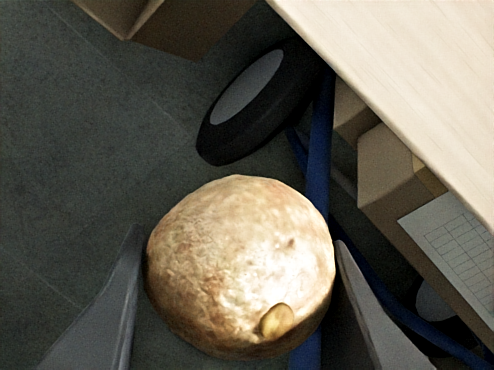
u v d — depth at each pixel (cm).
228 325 16.7
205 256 16.5
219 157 91.8
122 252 17.5
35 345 141.9
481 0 21.9
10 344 142.6
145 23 85.2
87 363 14.4
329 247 17.9
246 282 16.4
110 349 14.8
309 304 17.1
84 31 105.3
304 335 17.8
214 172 115.9
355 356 16.7
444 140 24.6
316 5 22.6
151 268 17.7
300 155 87.0
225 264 16.4
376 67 23.5
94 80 109.4
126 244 17.8
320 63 90.4
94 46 106.5
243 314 16.5
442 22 22.4
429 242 74.2
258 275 16.4
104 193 120.4
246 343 17.0
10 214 124.9
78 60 107.9
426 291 113.0
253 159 113.9
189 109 110.4
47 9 104.1
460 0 22.0
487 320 78.9
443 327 105.1
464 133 24.4
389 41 23.0
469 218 72.2
